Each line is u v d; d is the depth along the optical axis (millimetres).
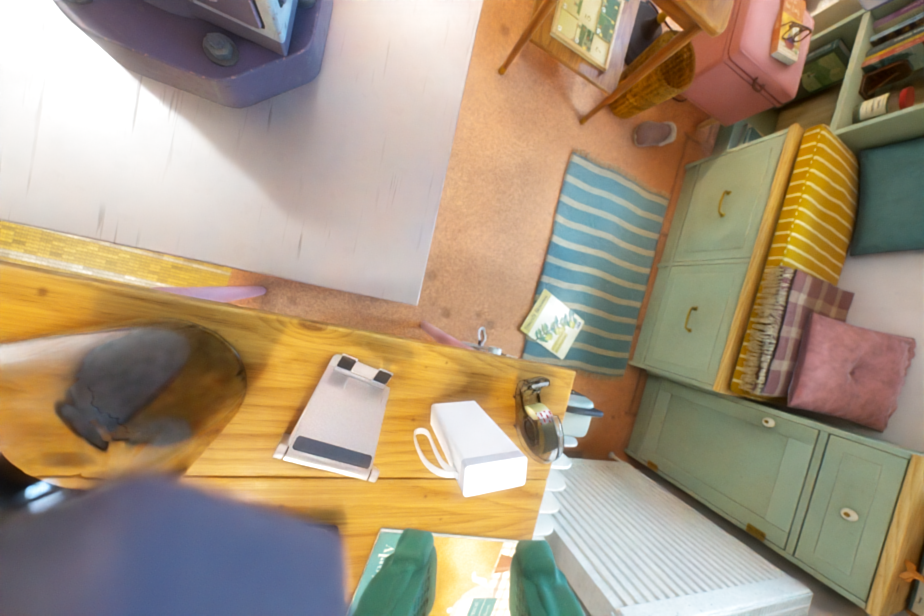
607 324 1405
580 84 1214
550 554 121
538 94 1153
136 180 280
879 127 1025
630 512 959
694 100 1272
